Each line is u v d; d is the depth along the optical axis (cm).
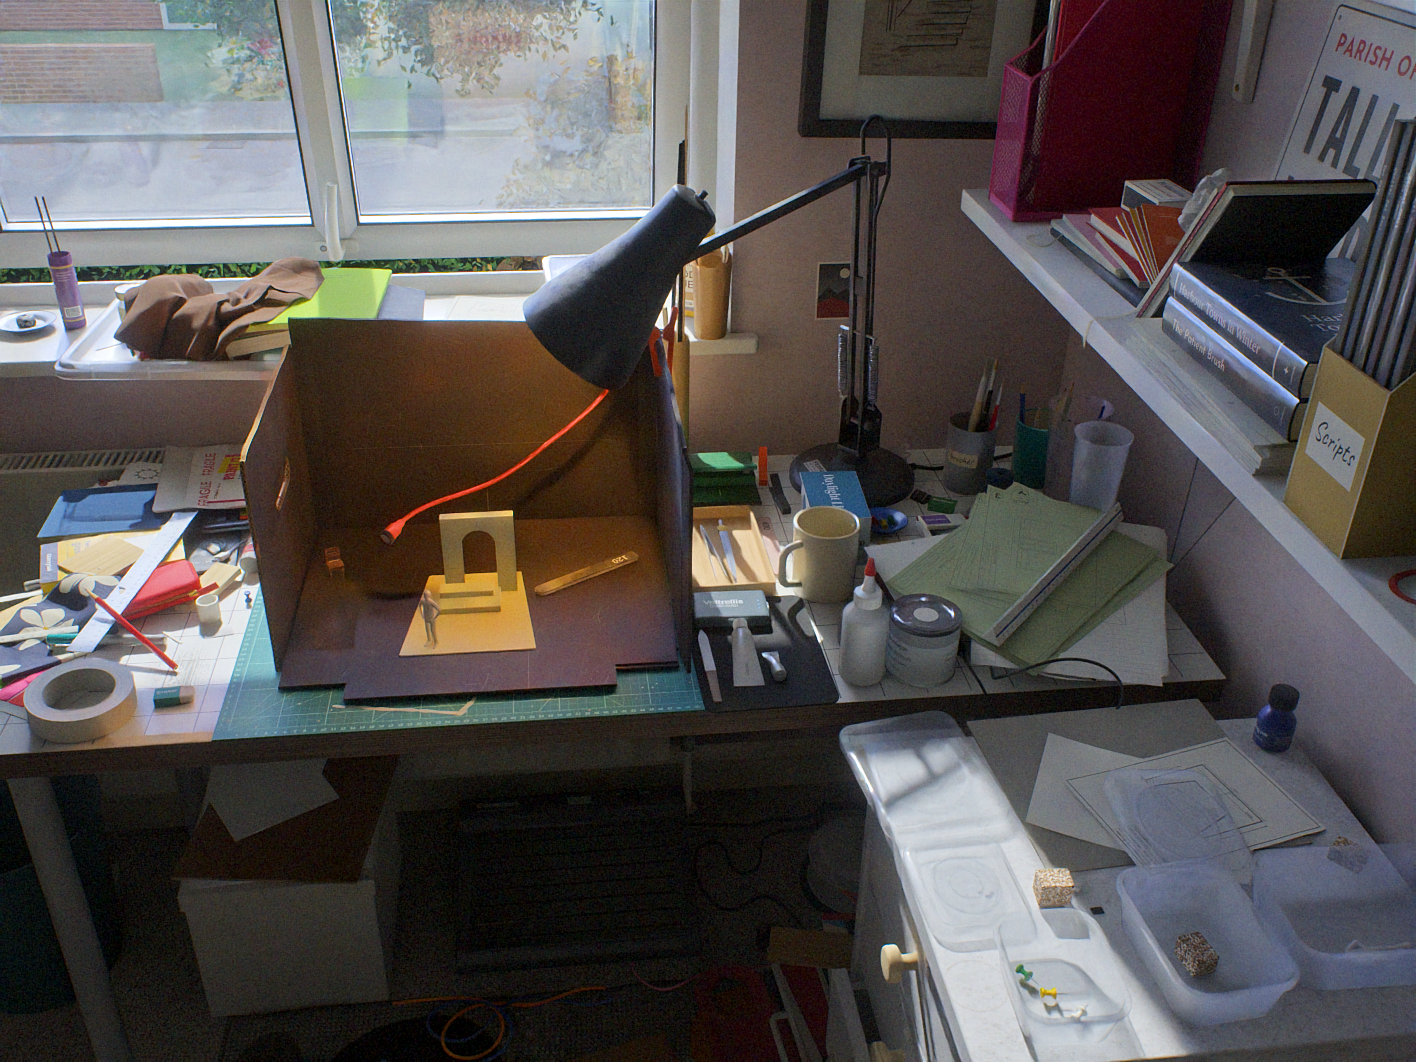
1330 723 142.2
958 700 150.7
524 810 224.1
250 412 198.8
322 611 160.9
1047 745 140.9
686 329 202.1
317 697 147.5
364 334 165.4
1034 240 159.3
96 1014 163.9
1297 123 139.6
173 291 188.0
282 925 192.1
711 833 234.9
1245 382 111.6
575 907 212.0
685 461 140.2
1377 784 134.5
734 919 217.7
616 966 208.9
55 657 152.9
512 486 178.3
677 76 208.2
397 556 171.5
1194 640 160.2
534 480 178.2
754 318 200.8
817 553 162.1
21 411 194.5
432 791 237.1
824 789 245.3
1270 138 148.5
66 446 198.0
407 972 207.3
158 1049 194.4
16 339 194.6
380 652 153.3
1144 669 150.4
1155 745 142.0
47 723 139.2
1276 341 106.9
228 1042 194.2
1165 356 122.5
